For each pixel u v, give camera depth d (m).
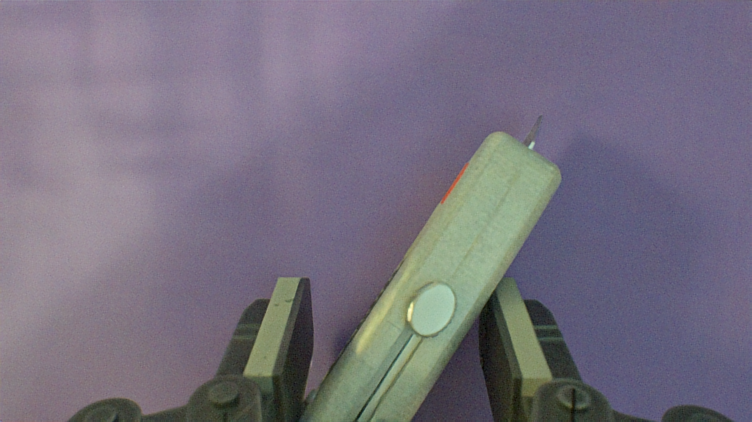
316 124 0.154
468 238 0.117
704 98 0.154
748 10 0.158
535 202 0.119
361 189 0.151
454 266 0.116
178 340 0.146
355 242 0.150
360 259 0.149
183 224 0.151
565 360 0.106
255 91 0.155
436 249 0.117
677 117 0.154
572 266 0.148
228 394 0.091
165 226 0.150
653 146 0.153
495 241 0.117
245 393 0.093
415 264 0.117
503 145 0.121
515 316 0.113
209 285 0.148
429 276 0.116
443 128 0.154
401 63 0.156
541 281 0.148
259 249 0.149
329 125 0.154
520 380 0.097
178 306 0.148
